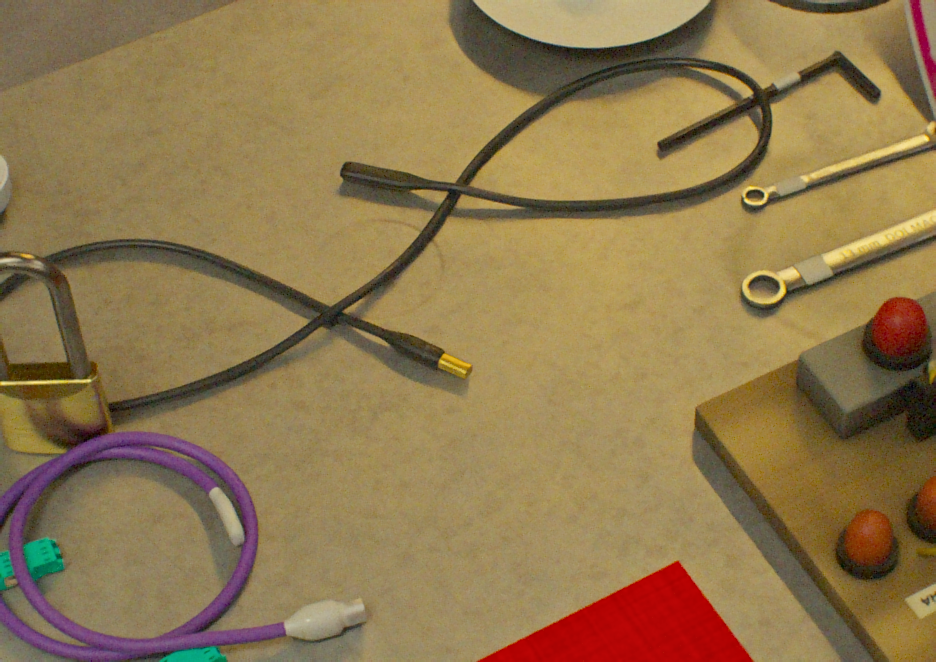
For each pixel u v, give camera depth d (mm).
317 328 1107
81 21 2491
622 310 1117
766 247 1139
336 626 1003
